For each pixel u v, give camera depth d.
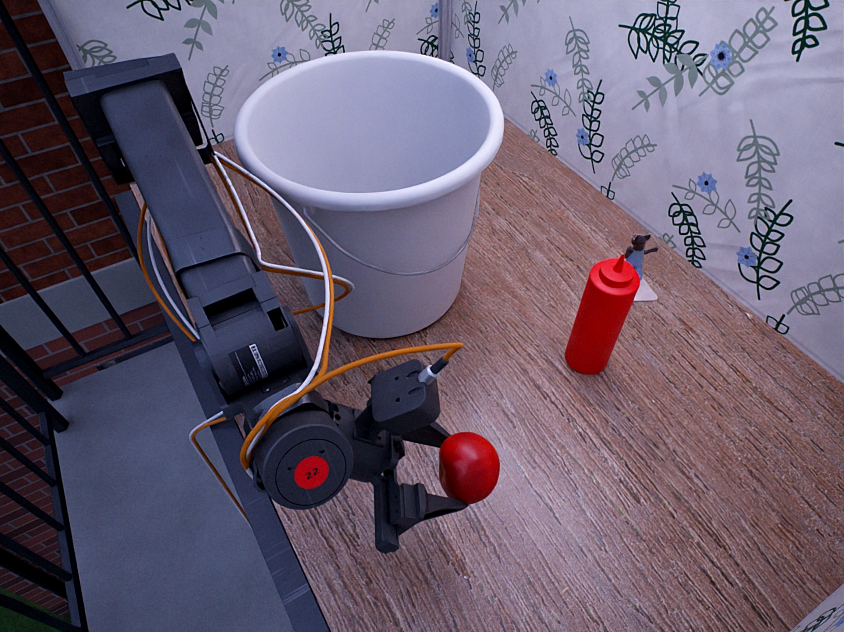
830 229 0.667
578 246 0.897
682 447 0.681
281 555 0.612
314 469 0.387
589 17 0.845
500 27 1.028
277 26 0.998
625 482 0.655
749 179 0.730
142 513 1.368
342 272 0.666
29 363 1.448
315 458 0.385
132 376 1.614
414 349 0.391
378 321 0.741
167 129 0.449
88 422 1.524
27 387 1.362
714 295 0.830
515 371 0.752
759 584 0.585
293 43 1.033
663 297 0.829
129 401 1.563
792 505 0.635
